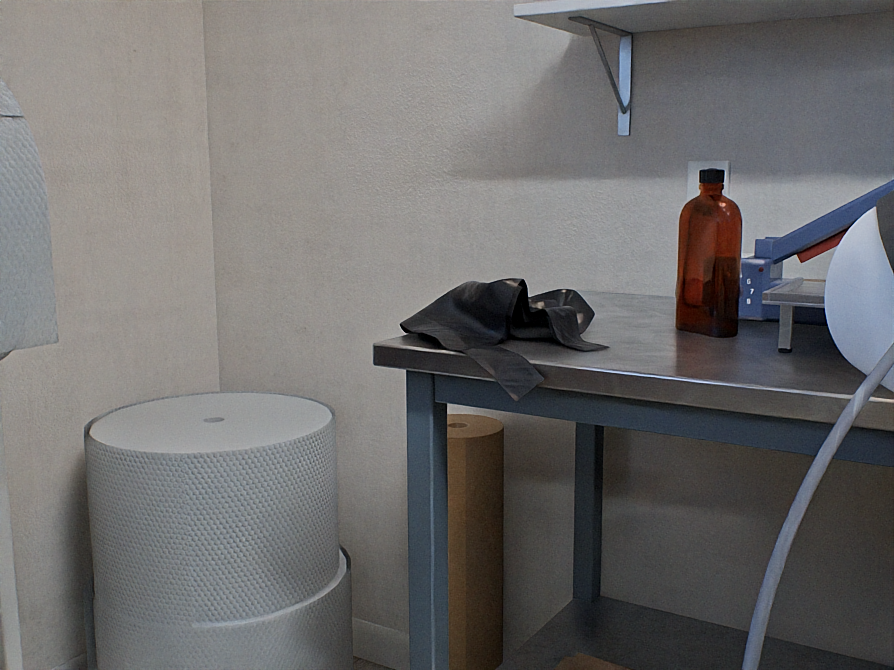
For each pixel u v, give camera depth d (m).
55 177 1.831
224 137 2.129
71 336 1.891
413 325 1.230
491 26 1.743
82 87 1.866
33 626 1.871
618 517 1.749
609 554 1.769
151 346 2.066
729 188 1.558
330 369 2.063
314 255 2.041
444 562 1.254
